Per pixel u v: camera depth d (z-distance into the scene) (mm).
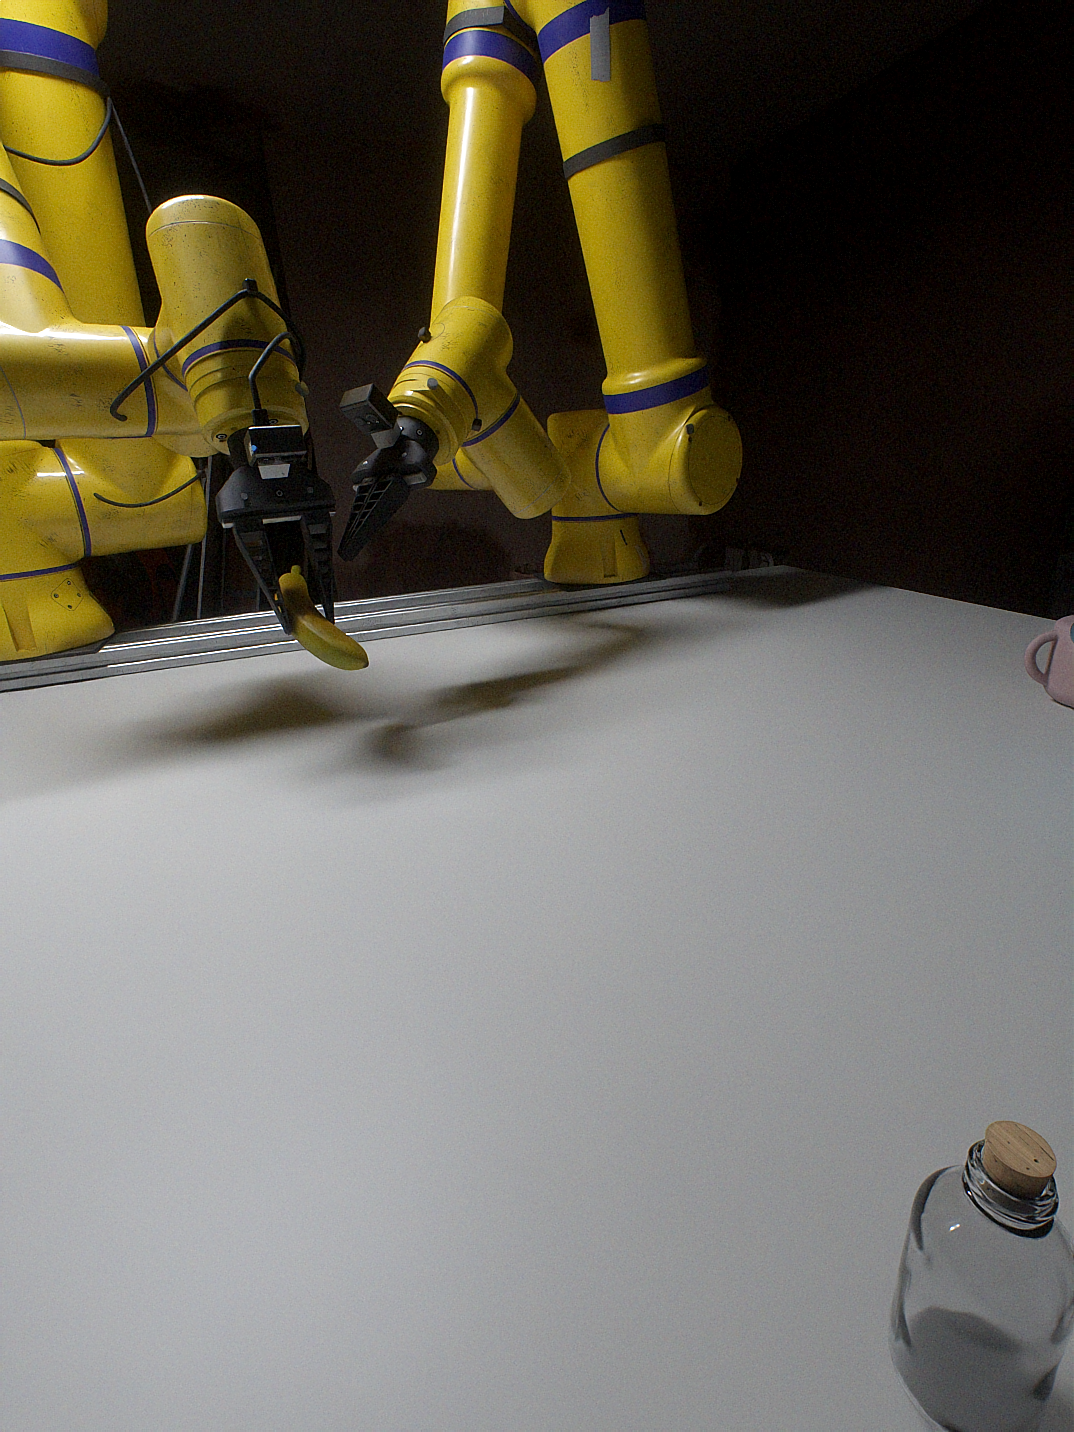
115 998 386
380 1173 282
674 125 3066
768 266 3473
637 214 871
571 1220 260
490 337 799
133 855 530
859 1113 293
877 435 3047
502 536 3778
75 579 1007
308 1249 256
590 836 514
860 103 2831
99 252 882
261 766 673
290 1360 225
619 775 606
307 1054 341
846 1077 310
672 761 626
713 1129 290
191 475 1057
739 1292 235
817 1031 334
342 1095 317
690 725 702
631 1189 269
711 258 3705
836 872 453
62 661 983
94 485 976
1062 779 550
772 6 2259
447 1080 321
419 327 3308
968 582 2769
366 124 2869
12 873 516
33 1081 336
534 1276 243
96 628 1018
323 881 481
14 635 954
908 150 2675
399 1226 262
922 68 2567
